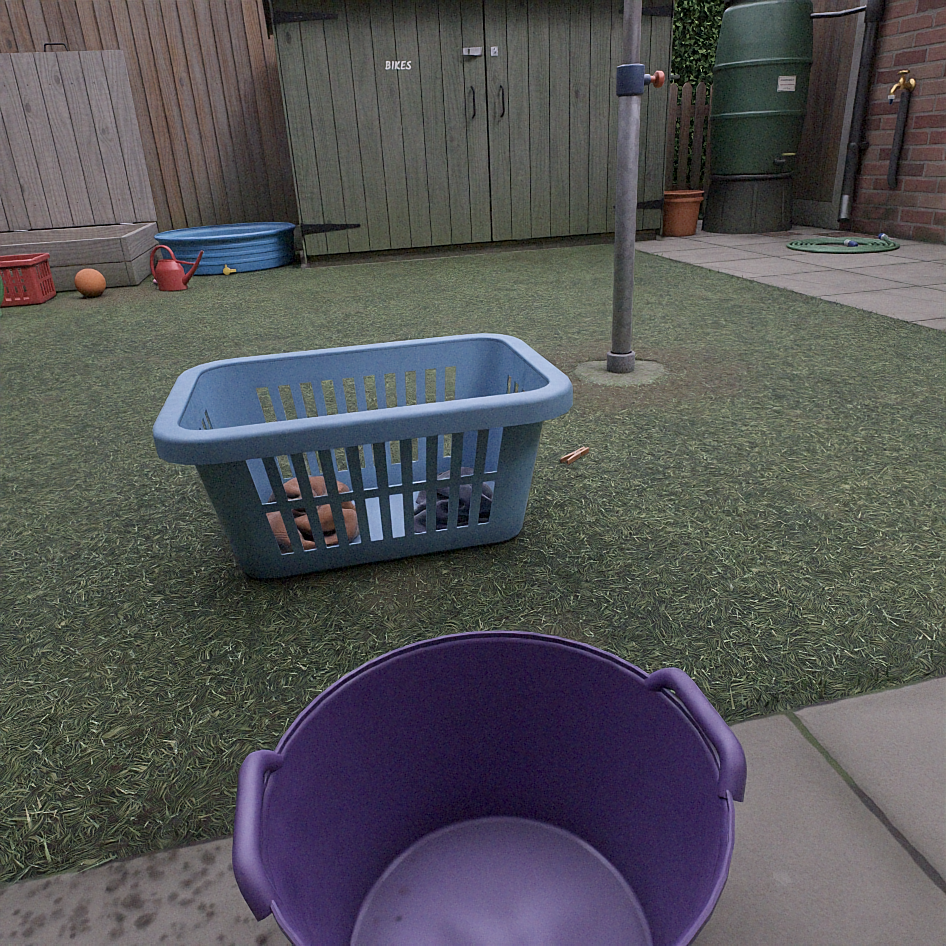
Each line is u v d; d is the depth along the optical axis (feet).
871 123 12.970
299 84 11.635
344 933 1.772
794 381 5.706
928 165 11.926
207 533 3.826
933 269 9.845
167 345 7.888
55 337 8.554
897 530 3.523
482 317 8.414
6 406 6.113
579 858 1.978
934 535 3.464
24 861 2.063
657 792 1.767
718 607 3.019
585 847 2.007
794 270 10.279
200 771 2.339
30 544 3.823
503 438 3.258
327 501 3.213
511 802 2.095
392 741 1.946
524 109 12.555
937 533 3.479
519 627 2.960
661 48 12.679
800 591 3.096
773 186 14.006
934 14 11.427
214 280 12.071
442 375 4.138
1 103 13.088
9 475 4.711
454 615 3.058
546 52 12.284
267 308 9.567
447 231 13.055
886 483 3.994
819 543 3.448
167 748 2.439
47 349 7.998
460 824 2.095
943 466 4.158
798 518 3.681
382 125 12.143
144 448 5.043
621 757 1.876
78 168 13.681
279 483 3.110
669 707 1.715
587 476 4.267
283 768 1.609
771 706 2.482
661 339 7.098
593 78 12.616
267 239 12.767
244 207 14.913
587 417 5.183
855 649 2.731
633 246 5.723
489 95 12.341
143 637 3.020
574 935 1.785
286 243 13.228
